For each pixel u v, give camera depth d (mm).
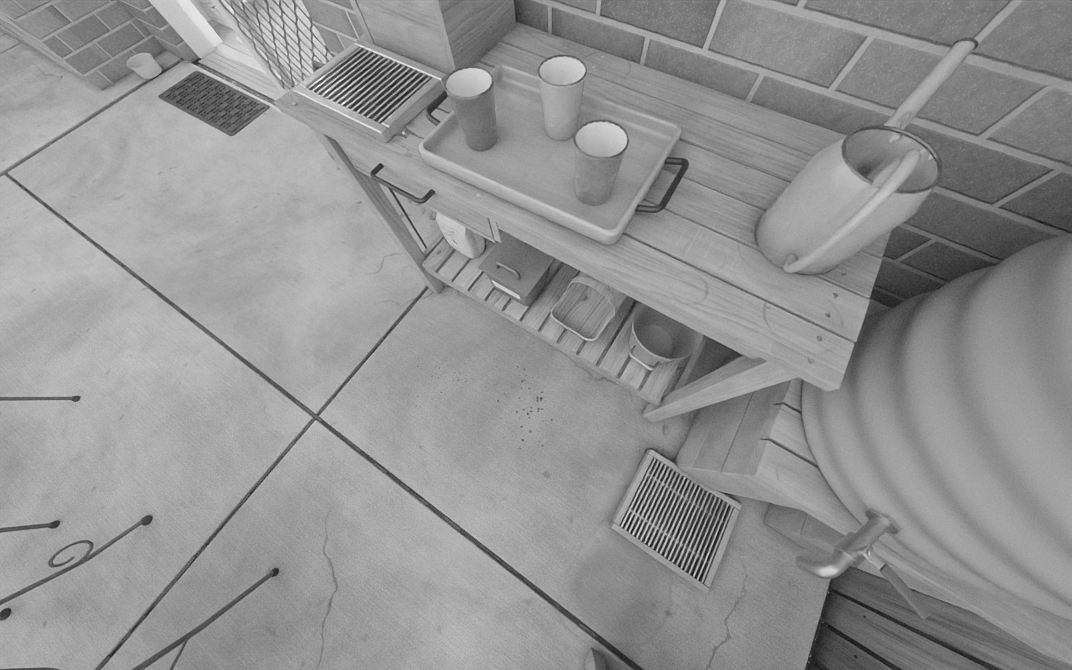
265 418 1252
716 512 1093
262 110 1885
